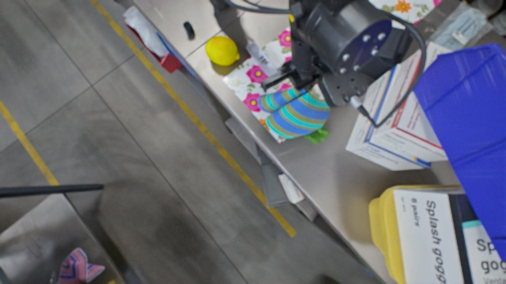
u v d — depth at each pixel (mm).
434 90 330
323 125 571
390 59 519
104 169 1592
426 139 361
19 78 1723
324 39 191
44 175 1583
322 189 541
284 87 589
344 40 175
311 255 1488
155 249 1492
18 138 1633
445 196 301
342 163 553
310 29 202
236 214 1537
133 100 1692
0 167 1592
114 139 1634
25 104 1683
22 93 1699
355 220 527
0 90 1704
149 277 1460
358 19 169
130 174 1586
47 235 1226
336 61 189
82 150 1618
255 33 621
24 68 1739
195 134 1643
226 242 1502
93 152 1615
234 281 1457
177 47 612
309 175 547
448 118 308
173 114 1672
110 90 1707
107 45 1779
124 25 1814
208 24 626
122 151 1617
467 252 272
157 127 1652
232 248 1495
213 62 604
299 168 550
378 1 641
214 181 1579
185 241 1502
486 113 257
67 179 1578
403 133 376
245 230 1517
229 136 1641
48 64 1746
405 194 381
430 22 630
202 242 1502
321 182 544
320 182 544
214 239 1505
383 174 548
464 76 279
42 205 1256
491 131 252
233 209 1543
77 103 1686
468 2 1693
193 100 1693
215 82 593
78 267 1174
